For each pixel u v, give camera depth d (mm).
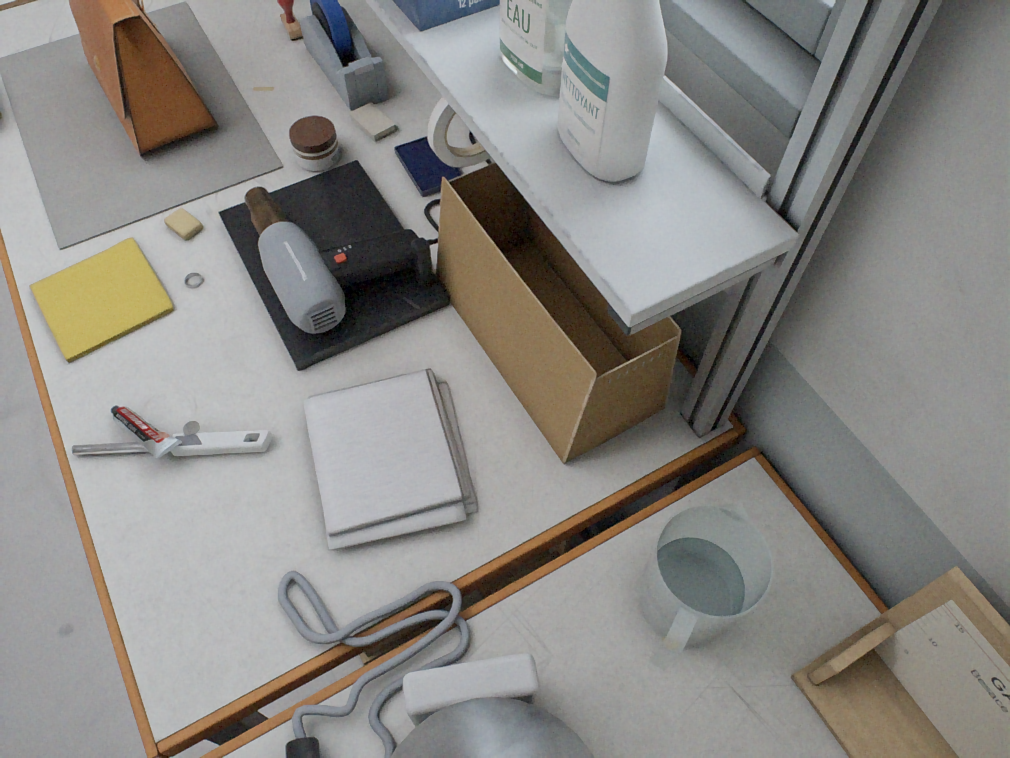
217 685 794
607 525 1621
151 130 1162
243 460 930
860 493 819
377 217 1114
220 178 1175
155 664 804
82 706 1613
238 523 887
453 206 930
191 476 918
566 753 606
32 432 1955
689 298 620
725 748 767
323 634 808
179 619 829
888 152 604
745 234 635
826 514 892
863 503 821
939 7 516
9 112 1259
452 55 756
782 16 670
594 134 629
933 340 644
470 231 913
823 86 552
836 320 739
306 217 1113
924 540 759
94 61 1155
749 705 789
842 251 694
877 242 653
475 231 900
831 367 775
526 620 833
